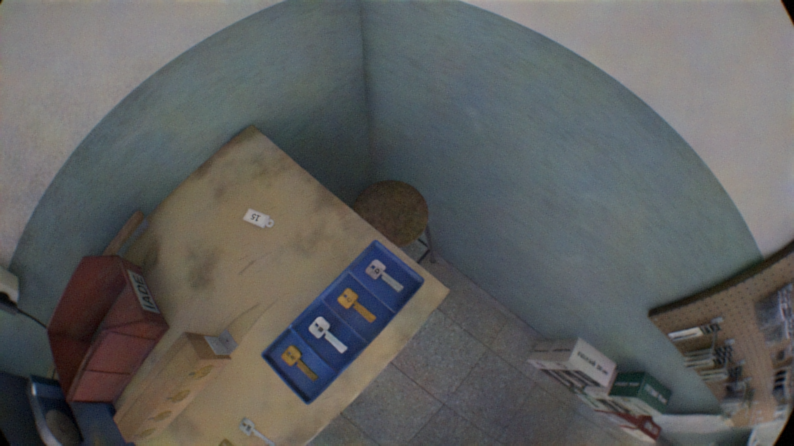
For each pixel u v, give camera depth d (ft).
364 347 0.966
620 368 2.321
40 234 0.557
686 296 1.124
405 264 1.132
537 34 1.034
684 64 0.534
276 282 1.147
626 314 1.788
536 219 2.022
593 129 1.173
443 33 1.419
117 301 0.981
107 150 0.850
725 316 0.750
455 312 3.823
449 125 2.012
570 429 2.780
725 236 0.699
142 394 0.620
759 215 0.422
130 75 0.759
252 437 0.796
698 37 0.387
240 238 1.244
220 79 1.242
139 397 0.608
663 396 1.569
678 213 0.970
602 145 1.188
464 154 2.131
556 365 2.763
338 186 3.184
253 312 1.075
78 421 0.450
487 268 3.216
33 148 0.392
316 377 0.937
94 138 0.744
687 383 1.338
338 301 1.092
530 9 0.952
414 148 2.562
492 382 3.300
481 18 1.177
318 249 1.231
